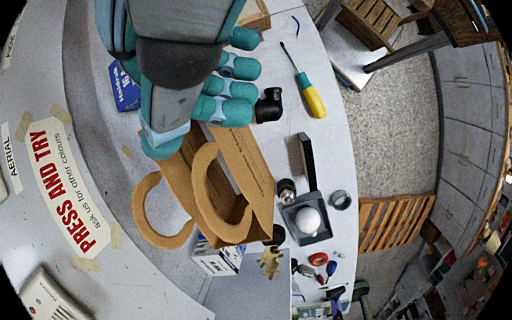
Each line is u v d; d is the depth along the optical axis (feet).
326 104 0.948
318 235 1.275
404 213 3.898
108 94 0.845
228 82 0.327
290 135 1.053
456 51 1.197
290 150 1.088
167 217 1.155
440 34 0.664
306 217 1.059
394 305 6.039
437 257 3.811
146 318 0.423
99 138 0.744
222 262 1.064
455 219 2.300
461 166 2.138
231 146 0.667
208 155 0.468
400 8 2.076
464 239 1.630
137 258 0.592
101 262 0.398
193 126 1.010
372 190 4.169
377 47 2.196
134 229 0.825
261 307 0.908
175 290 0.700
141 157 1.085
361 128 3.634
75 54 0.506
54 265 0.172
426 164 3.548
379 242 4.447
